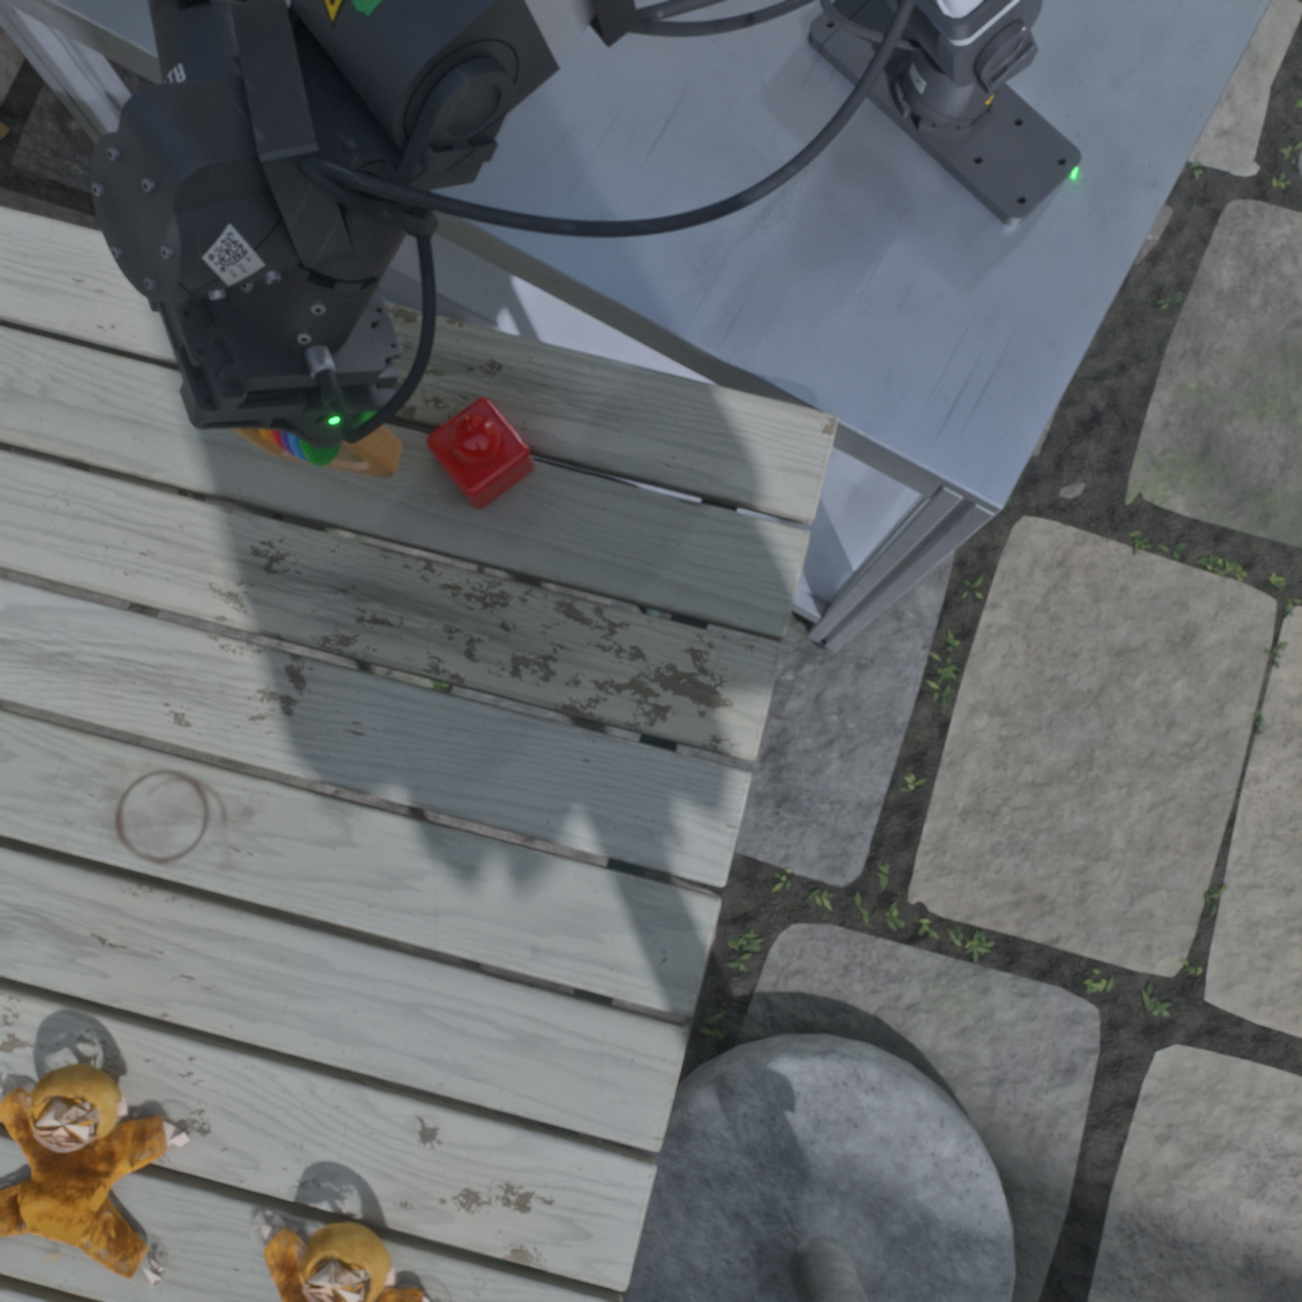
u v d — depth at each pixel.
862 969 1.400
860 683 1.451
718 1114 1.315
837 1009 1.393
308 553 0.736
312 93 0.427
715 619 0.733
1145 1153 1.373
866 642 1.459
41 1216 0.665
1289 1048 1.392
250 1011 0.695
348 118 0.430
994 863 1.420
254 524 0.738
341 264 0.478
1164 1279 1.353
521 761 0.718
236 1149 0.683
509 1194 0.681
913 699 1.449
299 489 0.742
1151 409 1.508
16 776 0.714
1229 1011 1.398
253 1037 0.692
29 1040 0.691
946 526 0.875
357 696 0.723
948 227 0.803
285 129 0.397
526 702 0.725
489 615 0.731
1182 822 1.429
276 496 0.741
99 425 0.747
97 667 0.724
